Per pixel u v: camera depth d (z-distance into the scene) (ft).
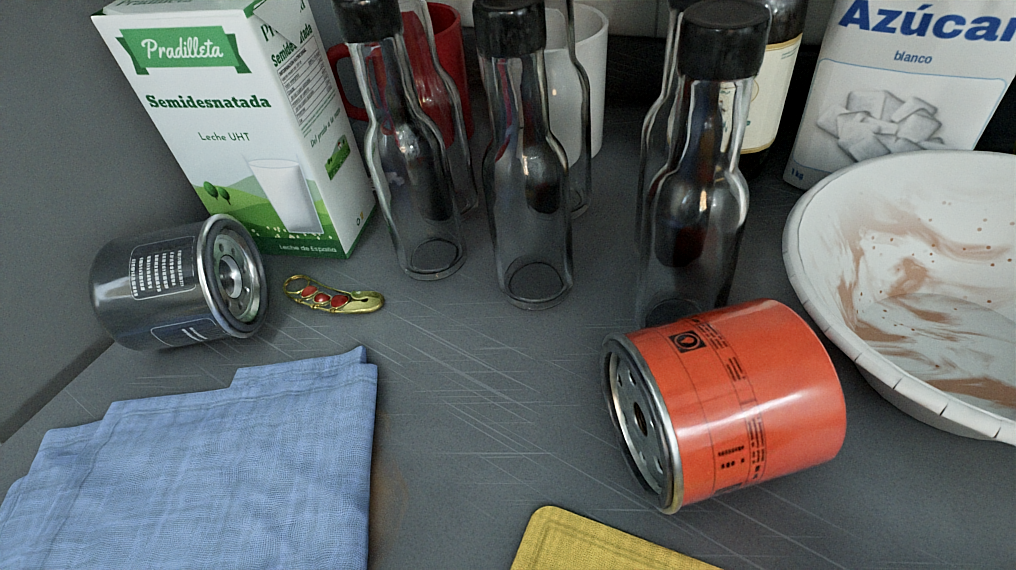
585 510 0.838
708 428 0.677
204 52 0.973
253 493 0.884
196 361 1.132
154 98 1.066
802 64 1.400
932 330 0.971
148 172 1.373
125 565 0.832
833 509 0.800
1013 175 0.949
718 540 0.789
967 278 1.001
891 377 0.696
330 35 1.824
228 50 0.961
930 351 0.944
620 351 0.751
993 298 0.984
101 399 1.091
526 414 0.962
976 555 0.742
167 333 1.042
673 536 0.799
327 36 1.813
